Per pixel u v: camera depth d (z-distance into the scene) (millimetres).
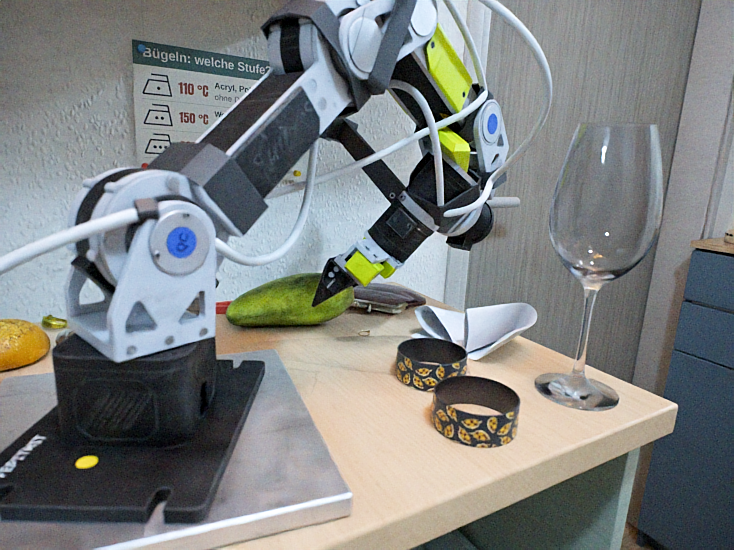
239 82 616
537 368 482
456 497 299
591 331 1341
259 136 317
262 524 256
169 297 284
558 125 1120
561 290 1251
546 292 1228
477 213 536
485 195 500
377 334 556
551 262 1212
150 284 274
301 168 684
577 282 1270
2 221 530
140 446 291
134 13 548
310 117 344
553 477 348
